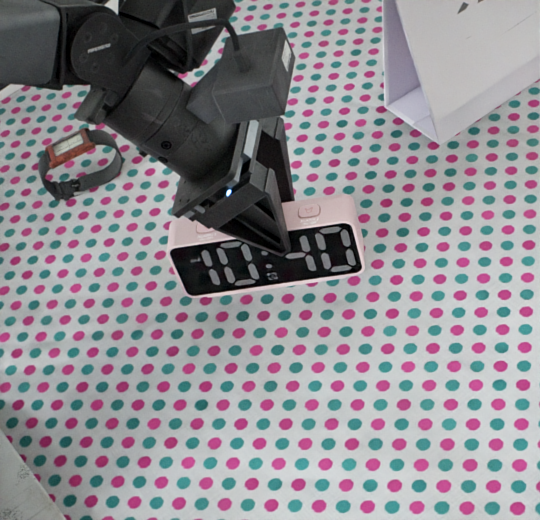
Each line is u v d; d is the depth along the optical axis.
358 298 0.992
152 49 0.845
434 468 0.882
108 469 0.921
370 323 0.974
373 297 0.990
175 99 0.848
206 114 0.857
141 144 0.862
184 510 0.888
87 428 0.948
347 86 1.161
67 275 1.056
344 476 0.888
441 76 1.049
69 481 0.919
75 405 0.964
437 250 1.012
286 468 0.899
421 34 1.015
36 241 1.090
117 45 0.779
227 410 0.940
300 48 1.209
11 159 1.169
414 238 1.024
